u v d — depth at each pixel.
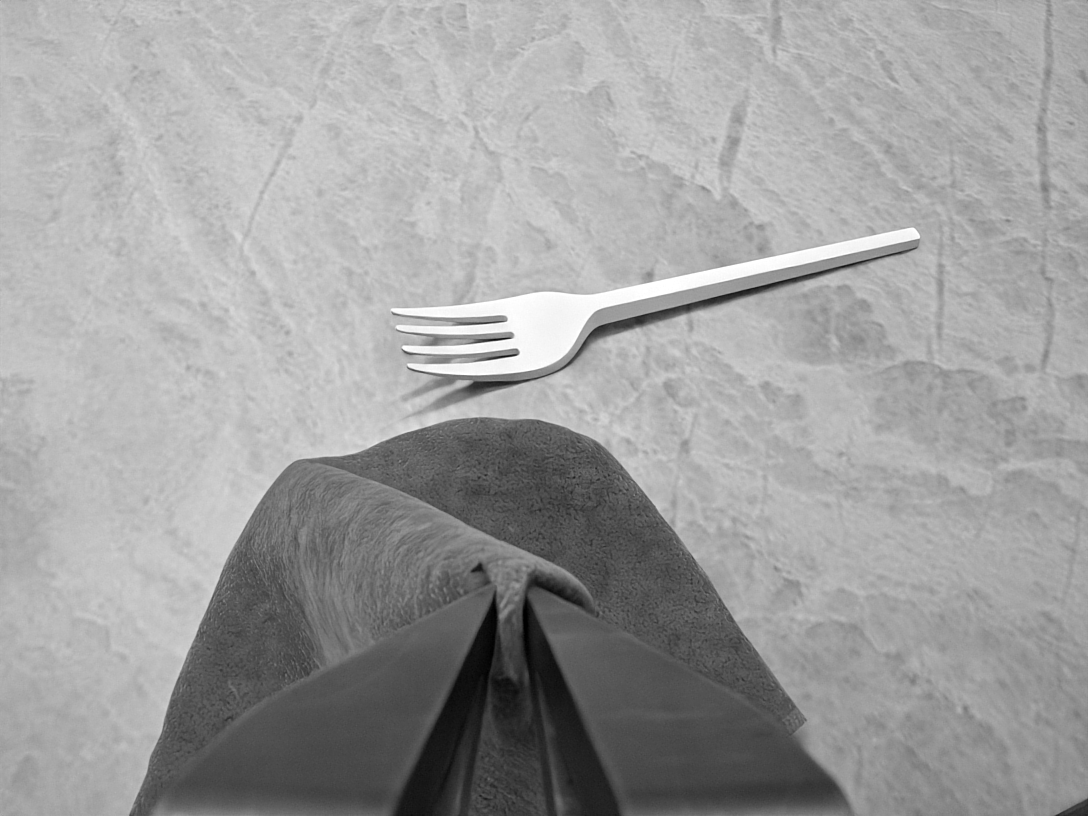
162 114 0.359
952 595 0.275
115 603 0.261
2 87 0.362
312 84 0.372
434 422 0.296
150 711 0.247
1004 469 0.298
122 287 0.317
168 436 0.289
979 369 0.317
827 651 0.265
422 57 0.383
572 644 0.107
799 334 0.321
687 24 0.402
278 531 0.235
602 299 0.308
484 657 0.125
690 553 0.268
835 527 0.284
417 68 0.379
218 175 0.345
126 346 0.305
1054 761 0.252
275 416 0.294
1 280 0.316
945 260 0.341
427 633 0.111
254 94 0.367
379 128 0.361
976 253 0.343
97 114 0.357
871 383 0.312
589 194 0.349
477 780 0.200
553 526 0.268
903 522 0.286
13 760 0.239
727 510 0.285
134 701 0.248
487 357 0.310
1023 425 0.306
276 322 0.313
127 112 0.359
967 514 0.289
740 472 0.292
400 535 0.177
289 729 0.079
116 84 0.366
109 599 0.262
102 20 0.385
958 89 0.389
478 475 0.268
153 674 0.252
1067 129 0.380
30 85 0.364
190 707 0.240
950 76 0.393
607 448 0.294
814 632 0.267
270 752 0.074
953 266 0.340
